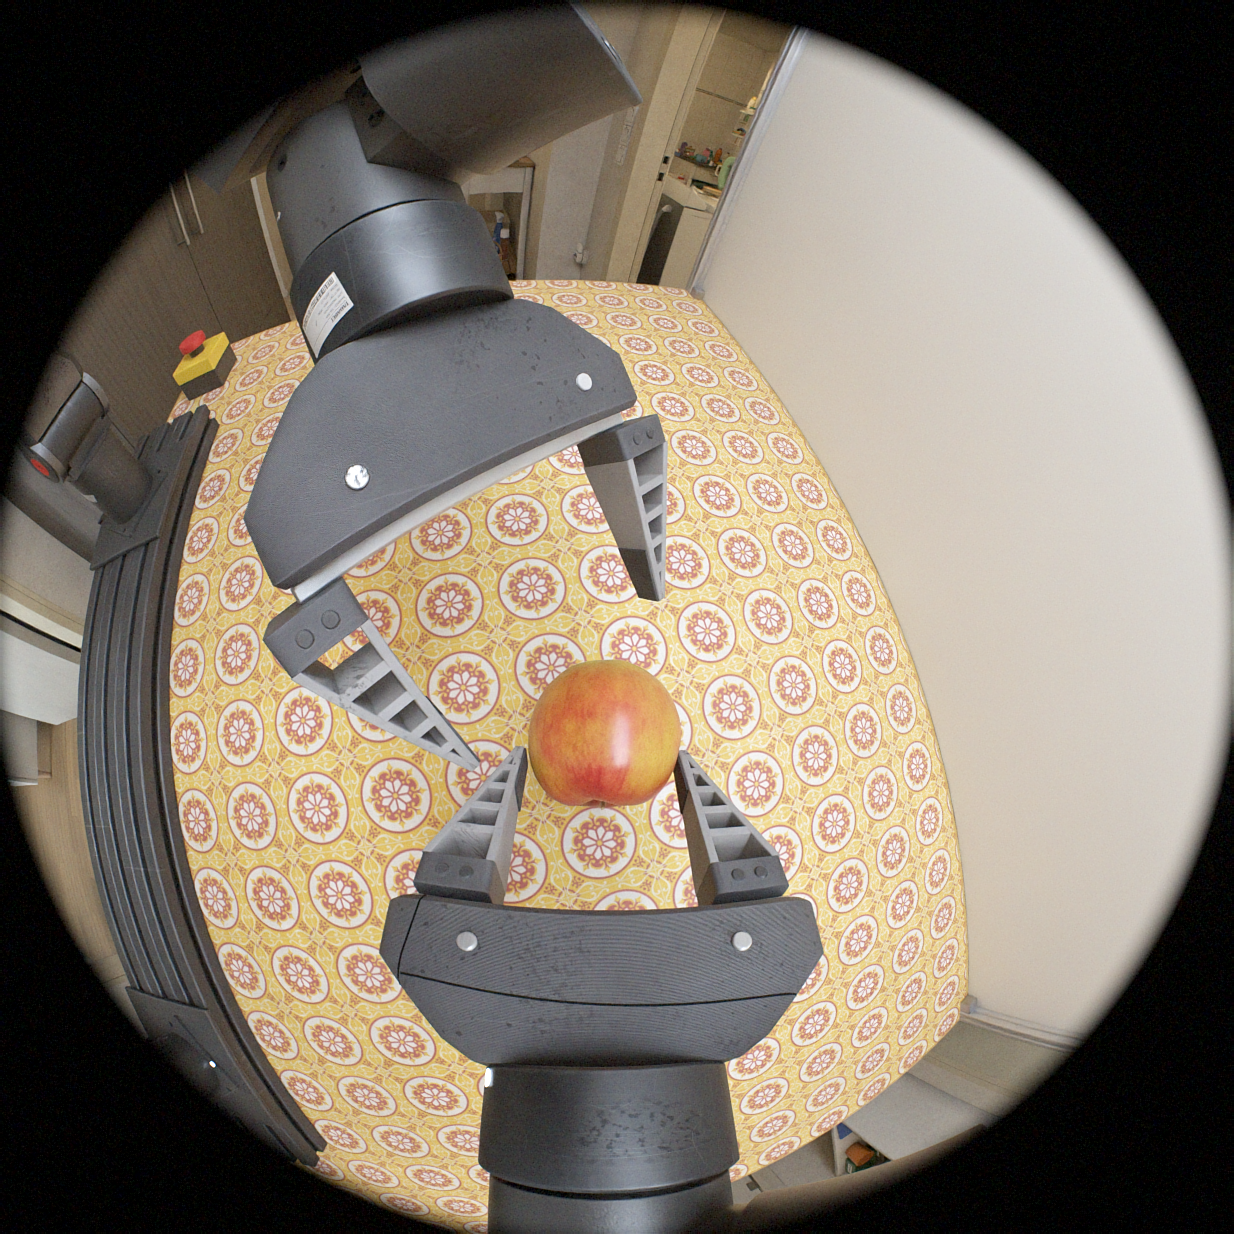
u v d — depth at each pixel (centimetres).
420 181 5.1
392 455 7.9
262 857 19.2
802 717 31.6
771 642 33.4
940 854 29.8
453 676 27.2
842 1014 22.5
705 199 102.4
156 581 20.1
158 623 20.5
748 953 8.0
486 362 8.8
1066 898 16.0
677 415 40.7
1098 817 15.0
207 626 23.3
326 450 6.8
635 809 26.6
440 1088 15.3
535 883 23.6
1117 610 14.5
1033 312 13.6
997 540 24.7
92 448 12.0
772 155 26.7
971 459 25.1
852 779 30.7
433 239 5.9
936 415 27.0
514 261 166.4
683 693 30.2
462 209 6.1
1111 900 11.0
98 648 15.9
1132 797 12.0
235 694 22.5
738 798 28.3
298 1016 14.8
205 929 14.7
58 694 45.2
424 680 26.6
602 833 25.6
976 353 20.5
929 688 34.8
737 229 39.7
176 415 28.1
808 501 40.6
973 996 22.9
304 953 17.4
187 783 18.9
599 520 33.8
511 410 9.7
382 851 22.0
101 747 13.8
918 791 31.7
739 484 38.9
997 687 26.7
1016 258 12.1
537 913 9.1
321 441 6.7
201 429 25.5
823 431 41.6
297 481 6.6
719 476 38.7
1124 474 11.7
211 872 17.2
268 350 34.0
